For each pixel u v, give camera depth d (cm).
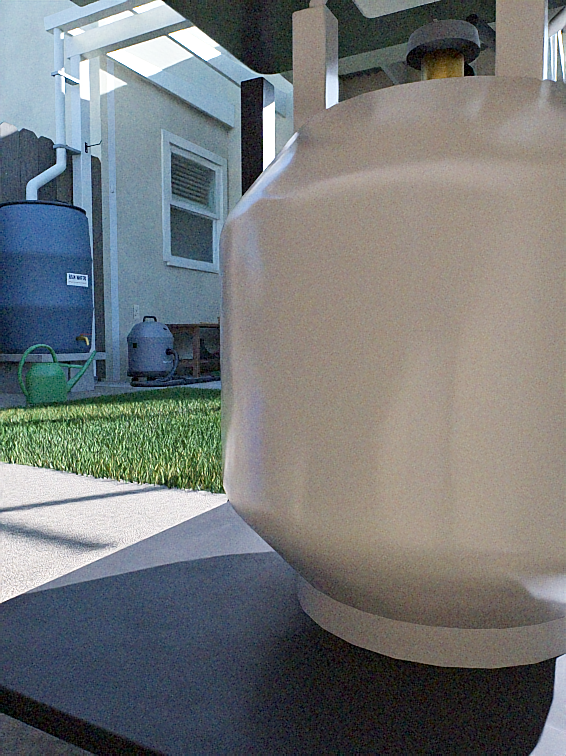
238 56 61.5
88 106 413.3
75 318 351.3
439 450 26.2
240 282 32.8
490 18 54.3
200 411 243.4
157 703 28.6
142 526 101.4
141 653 33.2
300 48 38.1
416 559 27.0
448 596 28.7
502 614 29.9
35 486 129.2
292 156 32.1
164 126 505.3
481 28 48.0
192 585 42.5
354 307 27.2
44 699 28.9
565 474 25.8
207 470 137.0
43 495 121.7
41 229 336.8
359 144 28.6
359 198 26.8
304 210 28.5
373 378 27.0
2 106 489.7
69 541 93.9
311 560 31.2
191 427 211.2
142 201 483.6
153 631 35.7
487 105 27.8
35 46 467.7
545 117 27.3
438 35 36.8
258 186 32.9
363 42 58.7
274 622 36.8
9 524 102.6
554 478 25.8
